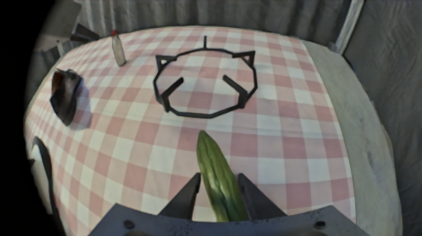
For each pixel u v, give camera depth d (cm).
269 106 28.3
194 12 44.3
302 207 18.2
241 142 23.4
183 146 21.7
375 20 28.8
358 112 31.5
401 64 22.6
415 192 13.1
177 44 37.9
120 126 21.4
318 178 21.1
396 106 25.6
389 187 19.7
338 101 32.4
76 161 14.4
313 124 27.2
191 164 20.3
